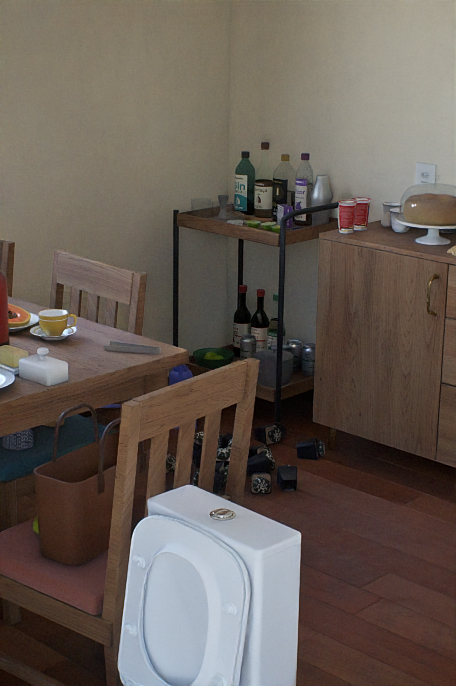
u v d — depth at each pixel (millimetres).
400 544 3944
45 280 4721
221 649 2273
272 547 2250
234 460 2813
